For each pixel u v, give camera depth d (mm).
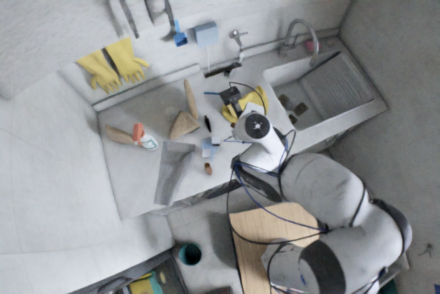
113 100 1077
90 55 738
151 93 1129
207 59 1124
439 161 833
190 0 439
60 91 747
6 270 258
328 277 258
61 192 572
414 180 1049
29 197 422
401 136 1073
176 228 1757
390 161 1225
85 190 725
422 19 651
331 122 1069
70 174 661
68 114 773
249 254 898
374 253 260
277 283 540
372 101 1116
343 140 1682
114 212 896
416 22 693
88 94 971
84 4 334
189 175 989
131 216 928
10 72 358
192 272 1640
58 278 400
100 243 676
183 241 1722
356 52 1184
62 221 523
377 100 1118
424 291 1004
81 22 367
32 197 434
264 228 934
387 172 1279
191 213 1797
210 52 1081
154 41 872
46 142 573
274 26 1057
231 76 1157
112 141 1044
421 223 1037
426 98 818
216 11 847
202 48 1032
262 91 1098
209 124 1048
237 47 1120
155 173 992
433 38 642
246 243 914
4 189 343
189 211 1802
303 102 1362
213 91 1127
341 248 279
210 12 841
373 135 1318
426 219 989
